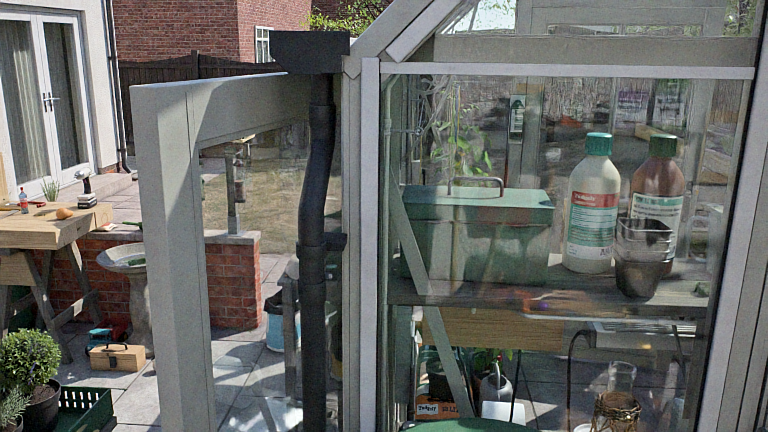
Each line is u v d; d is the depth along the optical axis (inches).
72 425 90.58
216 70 399.59
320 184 34.94
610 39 34.81
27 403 86.36
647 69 33.33
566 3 127.60
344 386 39.81
